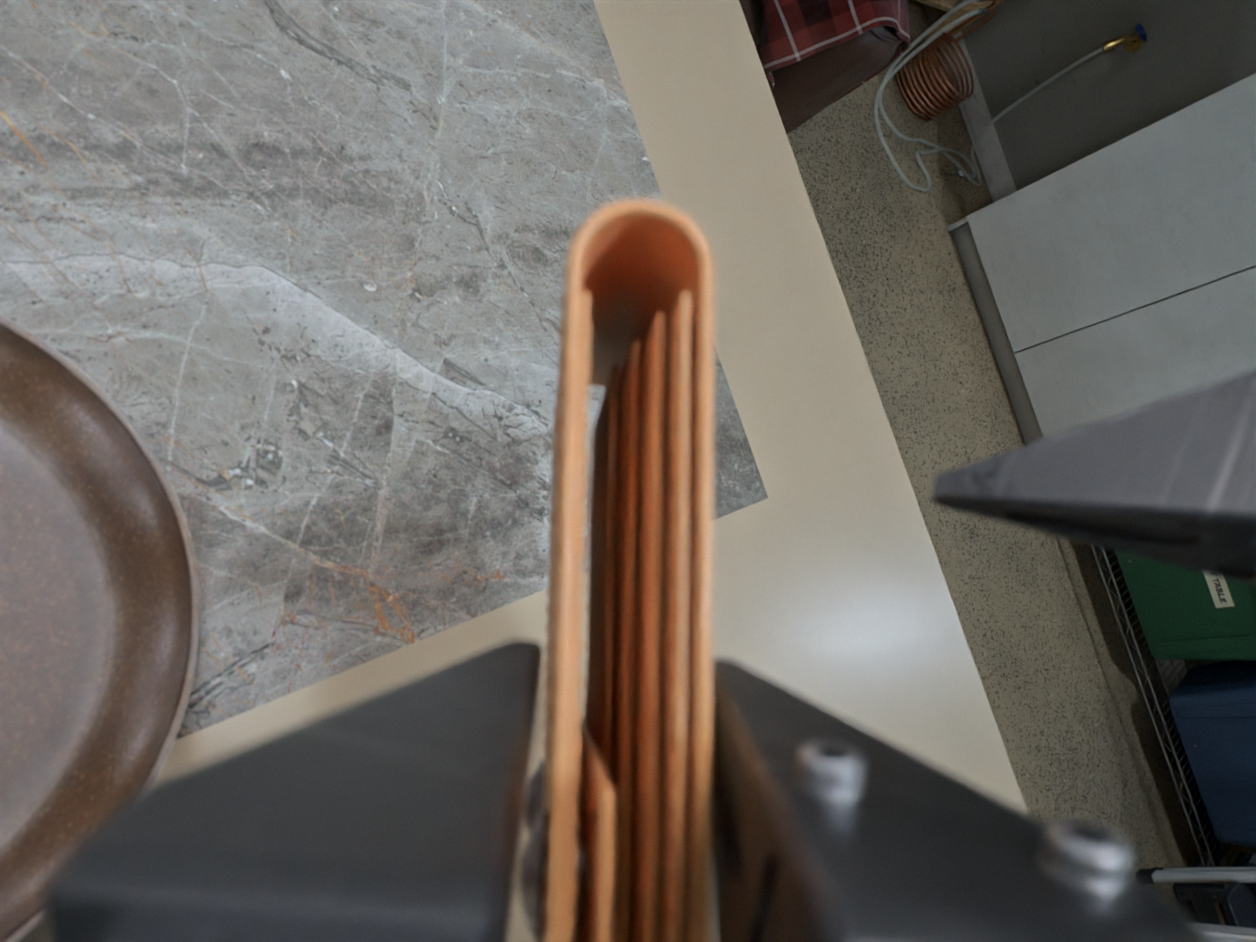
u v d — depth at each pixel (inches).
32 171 12.43
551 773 3.51
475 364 16.59
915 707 23.13
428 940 2.11
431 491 15.33
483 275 17.23
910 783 3.16
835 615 21.88
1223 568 5.46
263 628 12.96
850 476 23.77
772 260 23.86
